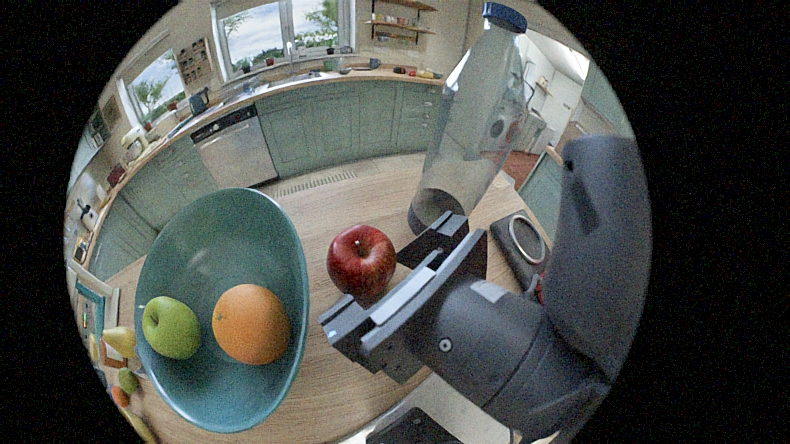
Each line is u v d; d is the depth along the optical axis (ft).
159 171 2.792
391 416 0.421
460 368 0.187
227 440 0.278
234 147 3.687
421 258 0.530
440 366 0.220
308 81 3.015
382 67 4.429
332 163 5.709
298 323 0.456
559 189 2.223
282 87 2.916
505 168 6.407
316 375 0.536
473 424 0.345
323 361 0.568
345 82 3.388
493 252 0.803
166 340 0.280
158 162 2.604
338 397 0.491
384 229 0.873
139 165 2.094
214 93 3.192
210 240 0.690
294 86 3.005
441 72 4.826
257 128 3.581
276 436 0.360
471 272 0.322
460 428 0.348
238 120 3.155
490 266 0.762
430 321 0.257
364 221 0.897
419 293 0.274
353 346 0.283
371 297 0.705
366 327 0.284
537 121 5.493
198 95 2.600
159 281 0.472
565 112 4.438
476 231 0.322
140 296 0.346
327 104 3.786
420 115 4.778
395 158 6.065
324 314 0.329
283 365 0.435
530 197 3.183
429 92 4.077
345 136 4.816
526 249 0.720
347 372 0.548
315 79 3.093
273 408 0.247
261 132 3.721
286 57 3.606
